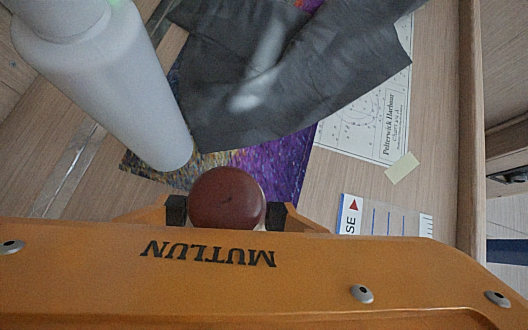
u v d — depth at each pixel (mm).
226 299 56
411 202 243
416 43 314
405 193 245
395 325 58
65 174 208
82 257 62
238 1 281
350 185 240
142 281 58
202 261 68
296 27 286
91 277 57
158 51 260
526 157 552
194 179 222
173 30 271
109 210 206
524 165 582
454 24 336
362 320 58
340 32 277
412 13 331
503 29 394
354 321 58
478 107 267
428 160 261
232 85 233
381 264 77
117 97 104
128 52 91
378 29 297
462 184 251
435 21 333
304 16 287
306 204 229
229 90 234
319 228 110
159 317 50
